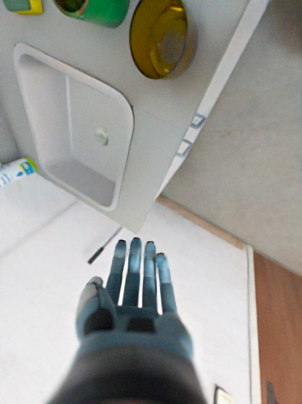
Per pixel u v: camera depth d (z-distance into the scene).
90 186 0.631
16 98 0.459
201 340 0.894
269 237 1.360
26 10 0.282
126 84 0.309
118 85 0.317
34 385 0.625
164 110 0.307
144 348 0.066
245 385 0.821
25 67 0.396
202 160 1.216
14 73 0.409
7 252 0.893
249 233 1.423
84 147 0.636
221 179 1.240
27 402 0.595
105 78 0.319
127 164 0.427
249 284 1.220
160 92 0.292
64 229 1.081
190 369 0.064
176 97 0.286
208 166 1.224
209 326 0.954
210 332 0.934
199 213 1.533
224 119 1.002
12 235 0.864
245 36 0.541
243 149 1.055
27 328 0.722
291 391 0.865
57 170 0.635
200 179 1.317
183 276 1.115
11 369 0.634
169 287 0.158
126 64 0.289
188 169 1.310
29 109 0.457
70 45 0.311
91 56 0.306
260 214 1.272
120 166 0.436
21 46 0.352
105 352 0.063
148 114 0.325
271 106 0.875
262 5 0.508
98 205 0.600
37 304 0.786
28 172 0.610
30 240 0.971
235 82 0.880
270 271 1.393
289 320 1.139
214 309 1.029
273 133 0.939
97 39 0.285
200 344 0.880
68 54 0.323
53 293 0.834
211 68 0.243
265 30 0.733
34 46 0.344
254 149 1.028
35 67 0.411
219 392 0.750
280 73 0.791
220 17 0.210
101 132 0.556
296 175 1.013
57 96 0.501
